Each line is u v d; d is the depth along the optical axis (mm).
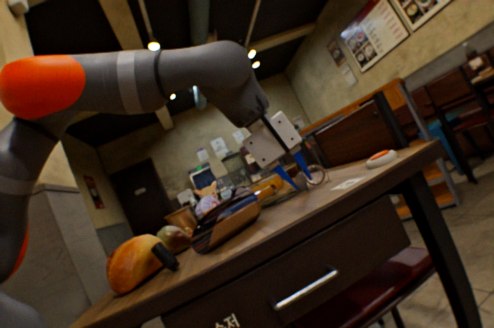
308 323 565
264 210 666
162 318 360
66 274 847
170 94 542
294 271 397
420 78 3185
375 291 560
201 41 3118
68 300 832
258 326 375
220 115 6027
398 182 440
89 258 987
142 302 355
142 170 5558
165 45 3346
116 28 2302
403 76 3419
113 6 2048
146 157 5621
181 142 5787
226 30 3662
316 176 862
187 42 3510
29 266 831
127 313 349
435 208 480
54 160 1062
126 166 5527
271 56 5253
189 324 363
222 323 369
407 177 445
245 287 383
